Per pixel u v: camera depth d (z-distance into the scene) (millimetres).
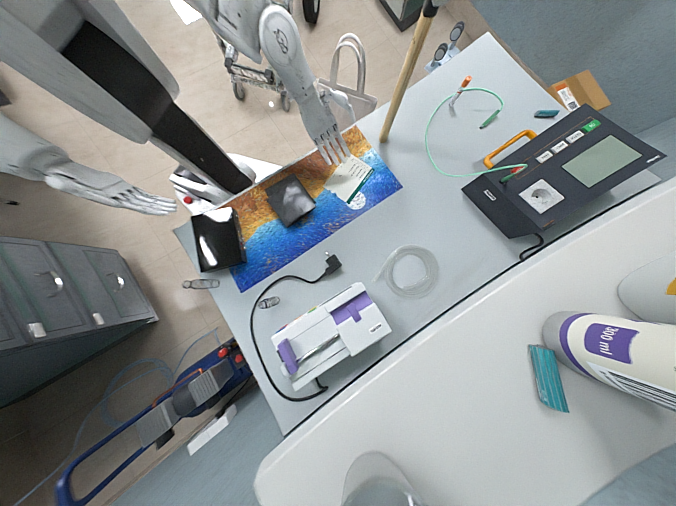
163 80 552
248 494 455
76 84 443
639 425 210
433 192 632
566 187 535
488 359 217
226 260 558
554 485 202
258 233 611
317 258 598
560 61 1473
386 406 209
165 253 1464
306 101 486
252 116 1656
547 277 231
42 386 1294
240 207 626
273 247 603
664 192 247
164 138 608
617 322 185
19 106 1643
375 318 458
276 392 537
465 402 210
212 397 866
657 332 168
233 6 381
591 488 202
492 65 704
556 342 208
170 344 1360
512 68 700
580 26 1376
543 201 544
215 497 532
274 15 383
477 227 612
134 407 1306
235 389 1311
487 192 565
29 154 420
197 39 1764
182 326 1378
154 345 1361
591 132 559
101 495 1248
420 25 391
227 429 885
